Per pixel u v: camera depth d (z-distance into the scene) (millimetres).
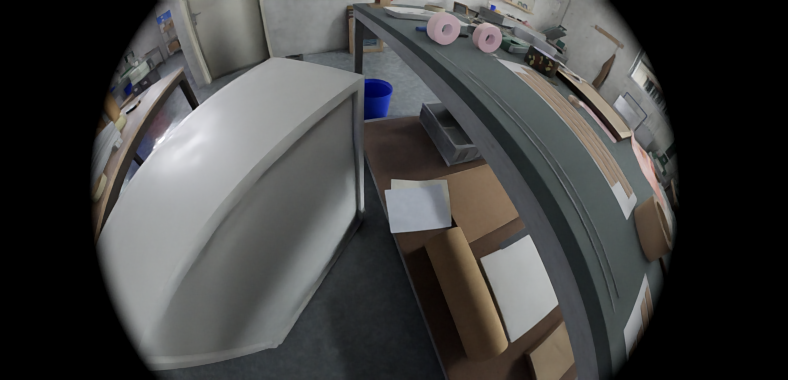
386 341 753
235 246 303
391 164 1047
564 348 526
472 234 853
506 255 783
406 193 961
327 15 1793
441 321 671
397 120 1241
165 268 161
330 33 2013
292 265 559
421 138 1171
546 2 1814
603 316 90
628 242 133
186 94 650
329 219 679
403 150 1106
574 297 133
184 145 277
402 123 1229
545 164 178
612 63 1544
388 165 1042
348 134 527
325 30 1956
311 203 516
